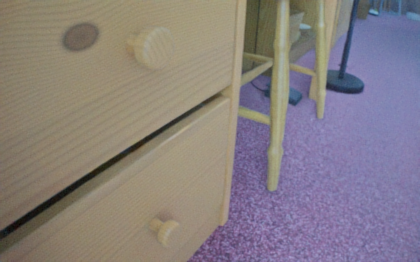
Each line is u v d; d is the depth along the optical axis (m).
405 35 2.685
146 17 0.228
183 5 0.262
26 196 0.179
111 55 0.211
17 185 0.171
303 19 1.770
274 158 0.607
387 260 0.467
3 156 0.157
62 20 0.166
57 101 0.183
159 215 0.344
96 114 0.217
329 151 0.785
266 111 0.979
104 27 0.197
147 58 0.203
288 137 0.842
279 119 0.574
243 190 0.646
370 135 0.865
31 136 0.172
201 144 0.379
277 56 0.538
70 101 0.192
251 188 0.652
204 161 0.402
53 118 0.184
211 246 0.512
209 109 0.376
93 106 0.212
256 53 1.248
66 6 0.165
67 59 0.179
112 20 0.201
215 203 0.488
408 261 0.459
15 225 0.296
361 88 1.144
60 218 0.212
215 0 0.302
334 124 0.919
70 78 0.187
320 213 0.584
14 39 0.142
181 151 0.343
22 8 0.140
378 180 0.675
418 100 1.143
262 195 0.633
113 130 0.239
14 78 0.150
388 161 0.745
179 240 0.415
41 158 0.184
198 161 0.387
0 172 0.157
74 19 0.173
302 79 1.258
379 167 0.722
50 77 0.173
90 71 0.200
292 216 0.579
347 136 0.856
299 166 0.725
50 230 0.206
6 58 0.142
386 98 1.134
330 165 0.730
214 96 0.429
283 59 0.535
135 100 0.250
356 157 0.761
